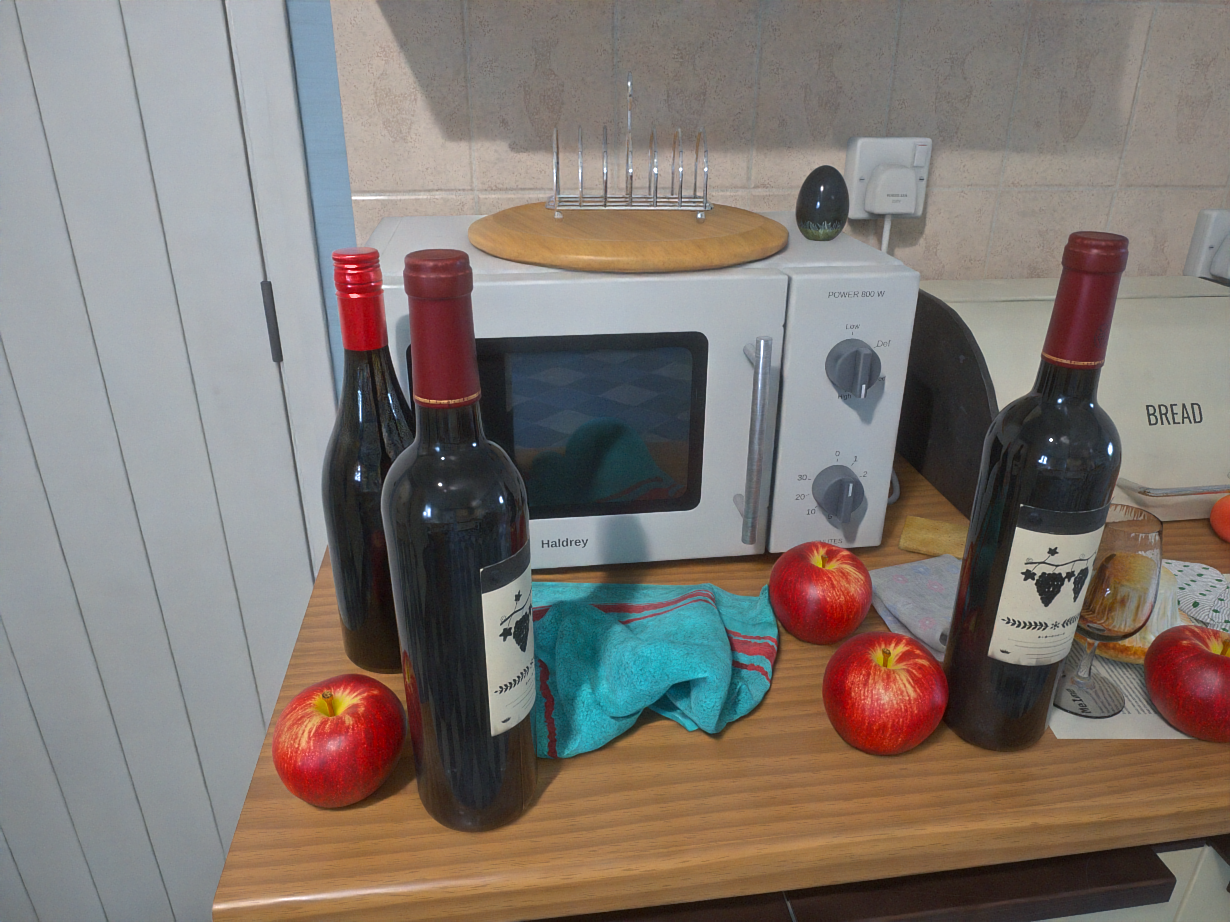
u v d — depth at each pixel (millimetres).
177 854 1266
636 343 670
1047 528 490
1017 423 491
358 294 541
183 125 879
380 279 548
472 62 883
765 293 666
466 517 413
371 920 472
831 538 767
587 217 776
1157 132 1011
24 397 968
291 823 509
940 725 589
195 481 1036
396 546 428
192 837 1257
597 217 776
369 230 937
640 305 657
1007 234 1038
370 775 497
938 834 510
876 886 552
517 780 495
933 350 905
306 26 856
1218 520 805
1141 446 824
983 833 514
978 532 525
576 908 490
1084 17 946
